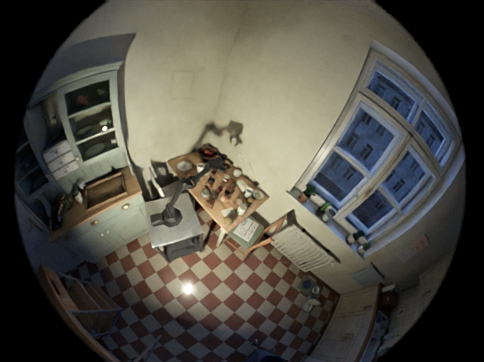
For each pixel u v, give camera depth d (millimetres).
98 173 876
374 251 848
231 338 810
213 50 968
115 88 471
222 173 1689
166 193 1560
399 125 492
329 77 689
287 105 1048
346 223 1149
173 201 958
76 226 516
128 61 523
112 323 404
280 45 768
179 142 1591
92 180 839
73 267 556
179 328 766
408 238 517
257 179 1664
